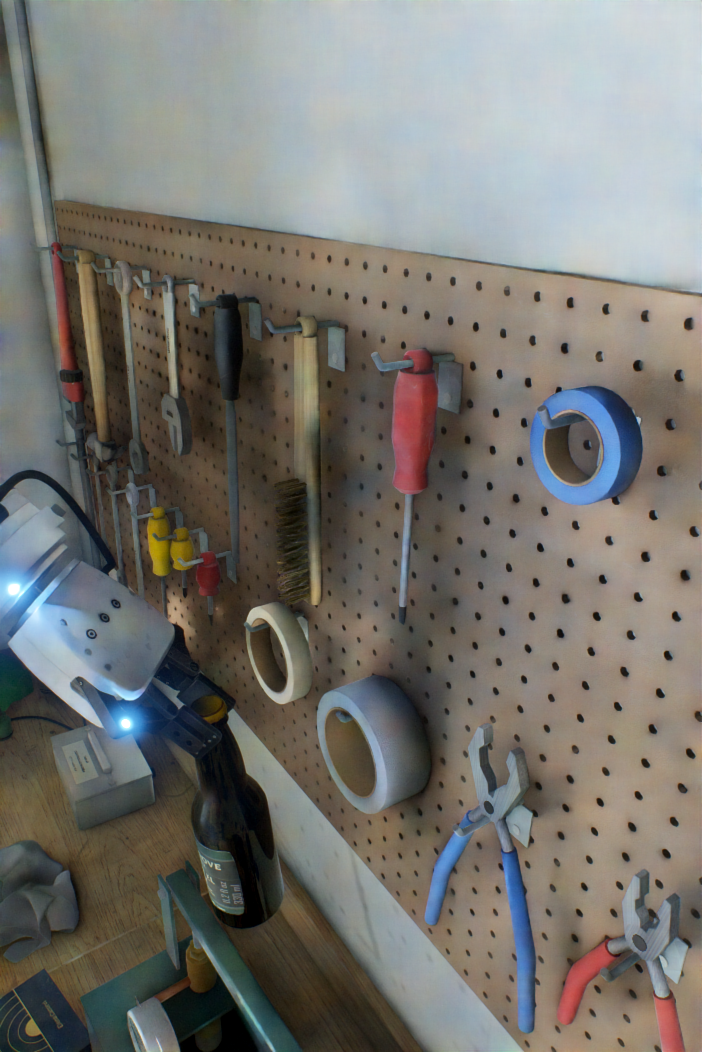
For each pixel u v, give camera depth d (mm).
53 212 1313
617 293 422
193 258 857
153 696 596
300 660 786
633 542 450
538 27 444
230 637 1025
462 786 652
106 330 1168
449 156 525
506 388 507
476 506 557
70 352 1237
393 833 772
